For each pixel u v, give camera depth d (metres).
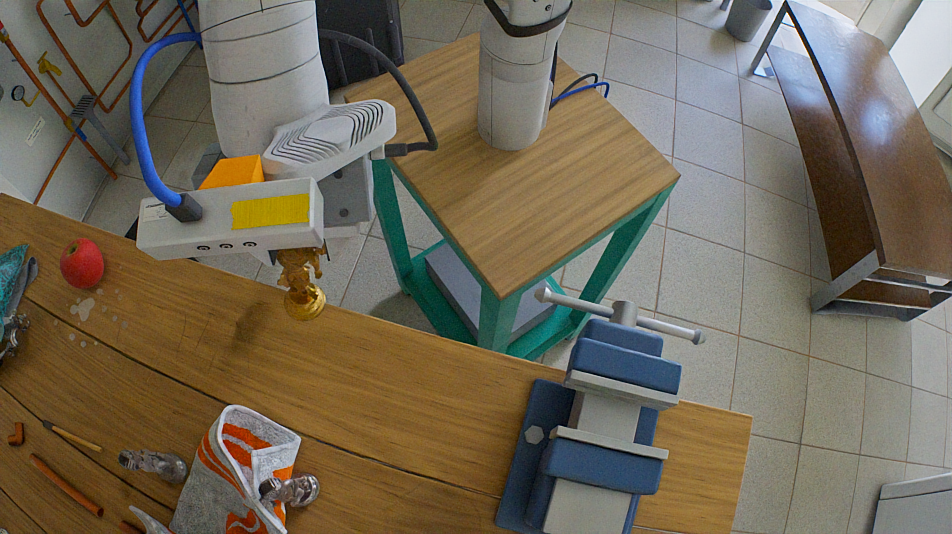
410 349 0.555
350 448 0.514
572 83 0.767
